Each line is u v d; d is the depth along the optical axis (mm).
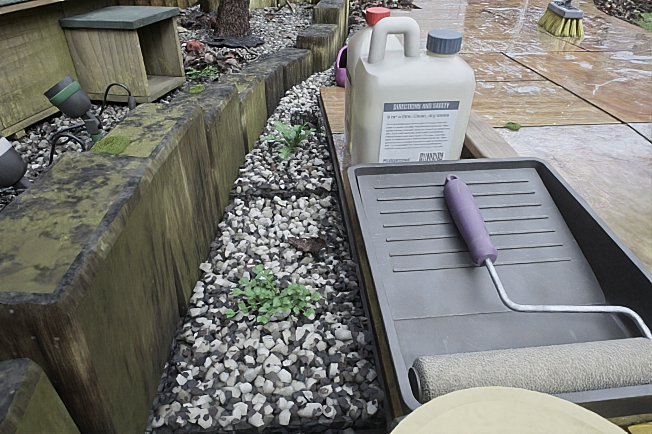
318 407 403
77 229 294
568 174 720
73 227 293
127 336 333
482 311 487
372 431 414
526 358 380
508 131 840
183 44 1308
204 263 578
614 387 372
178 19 1600
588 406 362
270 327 486
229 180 724
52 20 780
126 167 369
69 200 319
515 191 599
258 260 585
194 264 549
